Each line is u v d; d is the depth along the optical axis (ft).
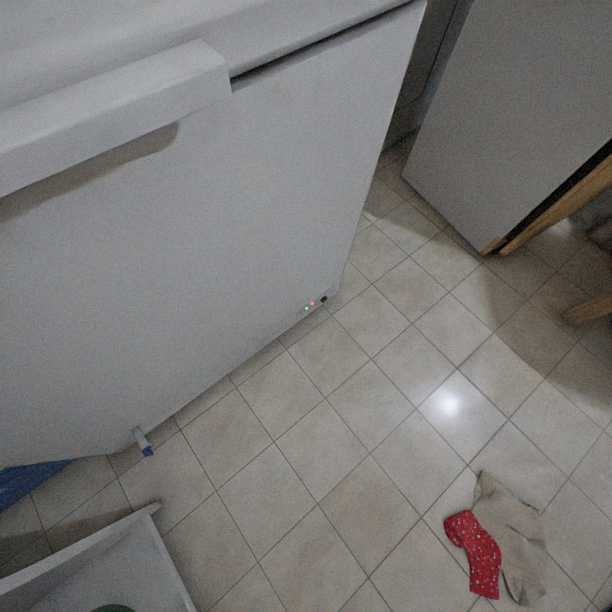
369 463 2.731
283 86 0.938
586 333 3.292
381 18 1.034
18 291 0.880
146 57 0.653
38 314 0.984
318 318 3.322
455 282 3.538
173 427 2.833
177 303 1.457
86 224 0.860
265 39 0.785
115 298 1.158
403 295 3.456
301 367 3.092
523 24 2.319
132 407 2.039
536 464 2.747
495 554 2.406
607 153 2.272
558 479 2.699
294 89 0.973
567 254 3.728
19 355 1.063
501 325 3.317
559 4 2.087
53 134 0.560
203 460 2.721
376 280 3.533
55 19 0.596
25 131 0.548
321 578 2.385
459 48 2.794
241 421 2.865
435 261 3.657
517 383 3.053
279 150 1.133
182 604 2.069
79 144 0.598
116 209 0.885
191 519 2.534
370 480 2.674
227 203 1.167
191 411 2.896
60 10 0.612
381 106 1.333
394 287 3.498
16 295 0.885
